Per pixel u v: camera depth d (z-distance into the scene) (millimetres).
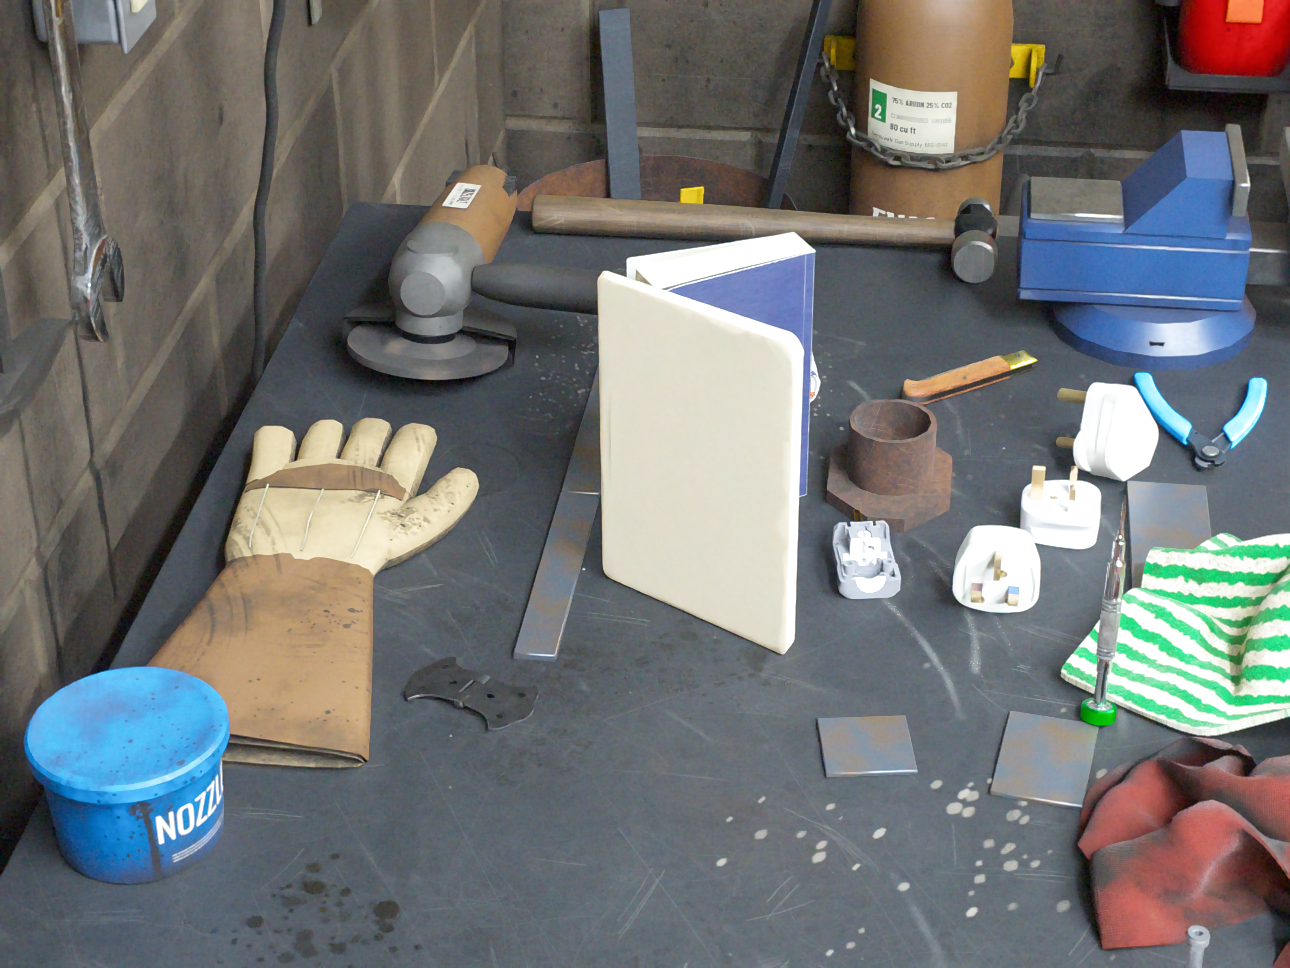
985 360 1764
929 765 1401
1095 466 1639
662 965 1265
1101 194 1796
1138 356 1775
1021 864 1330
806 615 1524
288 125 2082
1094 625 1515
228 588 1511
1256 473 1661
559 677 1470
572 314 1852
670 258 1545
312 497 1588
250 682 1427
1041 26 2956
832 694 1457
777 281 1541
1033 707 1446
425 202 2646
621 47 2985
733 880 1320
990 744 1417
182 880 1321
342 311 1857
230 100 1907
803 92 2882
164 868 1316
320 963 1268
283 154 2076
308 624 1475
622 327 1453
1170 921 1289
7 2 1448
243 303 1979
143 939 1283
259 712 1407
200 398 1878
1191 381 1765
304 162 2140
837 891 1312
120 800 1275
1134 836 1325
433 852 1340
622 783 1388
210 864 1332
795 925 1290
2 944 1280
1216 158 1760
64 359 1580
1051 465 1670
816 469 1667
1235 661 1463
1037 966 1264
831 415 1726
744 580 1481
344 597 1502
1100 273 1783
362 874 1325
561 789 1384
